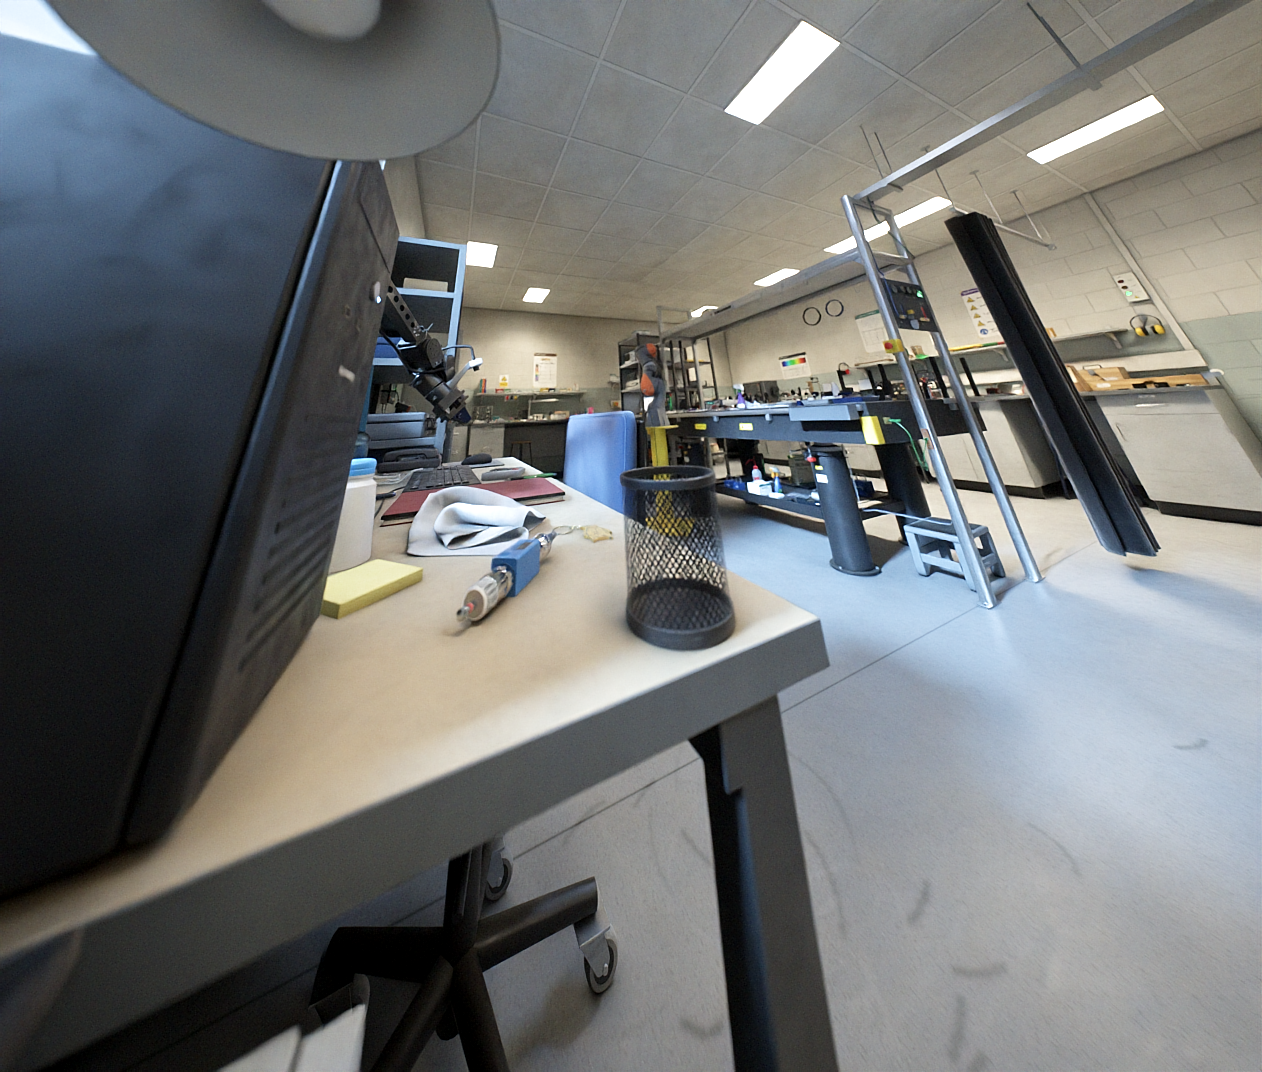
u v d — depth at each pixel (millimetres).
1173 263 2986
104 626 135
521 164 2690
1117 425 2734
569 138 2460
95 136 187
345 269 235
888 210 2531
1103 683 1102
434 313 1937
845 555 1941
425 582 336
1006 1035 502
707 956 589
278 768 156
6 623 127
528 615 269
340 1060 107
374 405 2061
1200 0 1333
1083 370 3171
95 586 138
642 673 203
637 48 1885
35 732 122
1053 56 2046
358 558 386
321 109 186
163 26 135
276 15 168
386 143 201
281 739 171
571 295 5578
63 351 155
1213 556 1893
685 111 2292
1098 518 1803
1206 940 579
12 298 155
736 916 188
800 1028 169
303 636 236
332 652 236
